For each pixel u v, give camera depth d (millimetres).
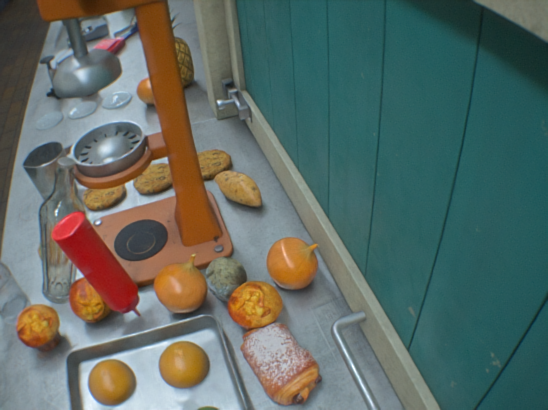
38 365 661
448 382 446
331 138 600
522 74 244
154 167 974
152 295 753
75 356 643
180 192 748
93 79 564
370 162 506
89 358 658
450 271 398
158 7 547
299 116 703
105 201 911
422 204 419
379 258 554
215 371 643
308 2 531
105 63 575
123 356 667
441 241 402
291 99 717
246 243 821
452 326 416
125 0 523
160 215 866
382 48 403
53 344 678
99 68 568
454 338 416
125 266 781
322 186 692
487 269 340
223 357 658
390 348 552
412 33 347
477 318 369
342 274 666
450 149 349
